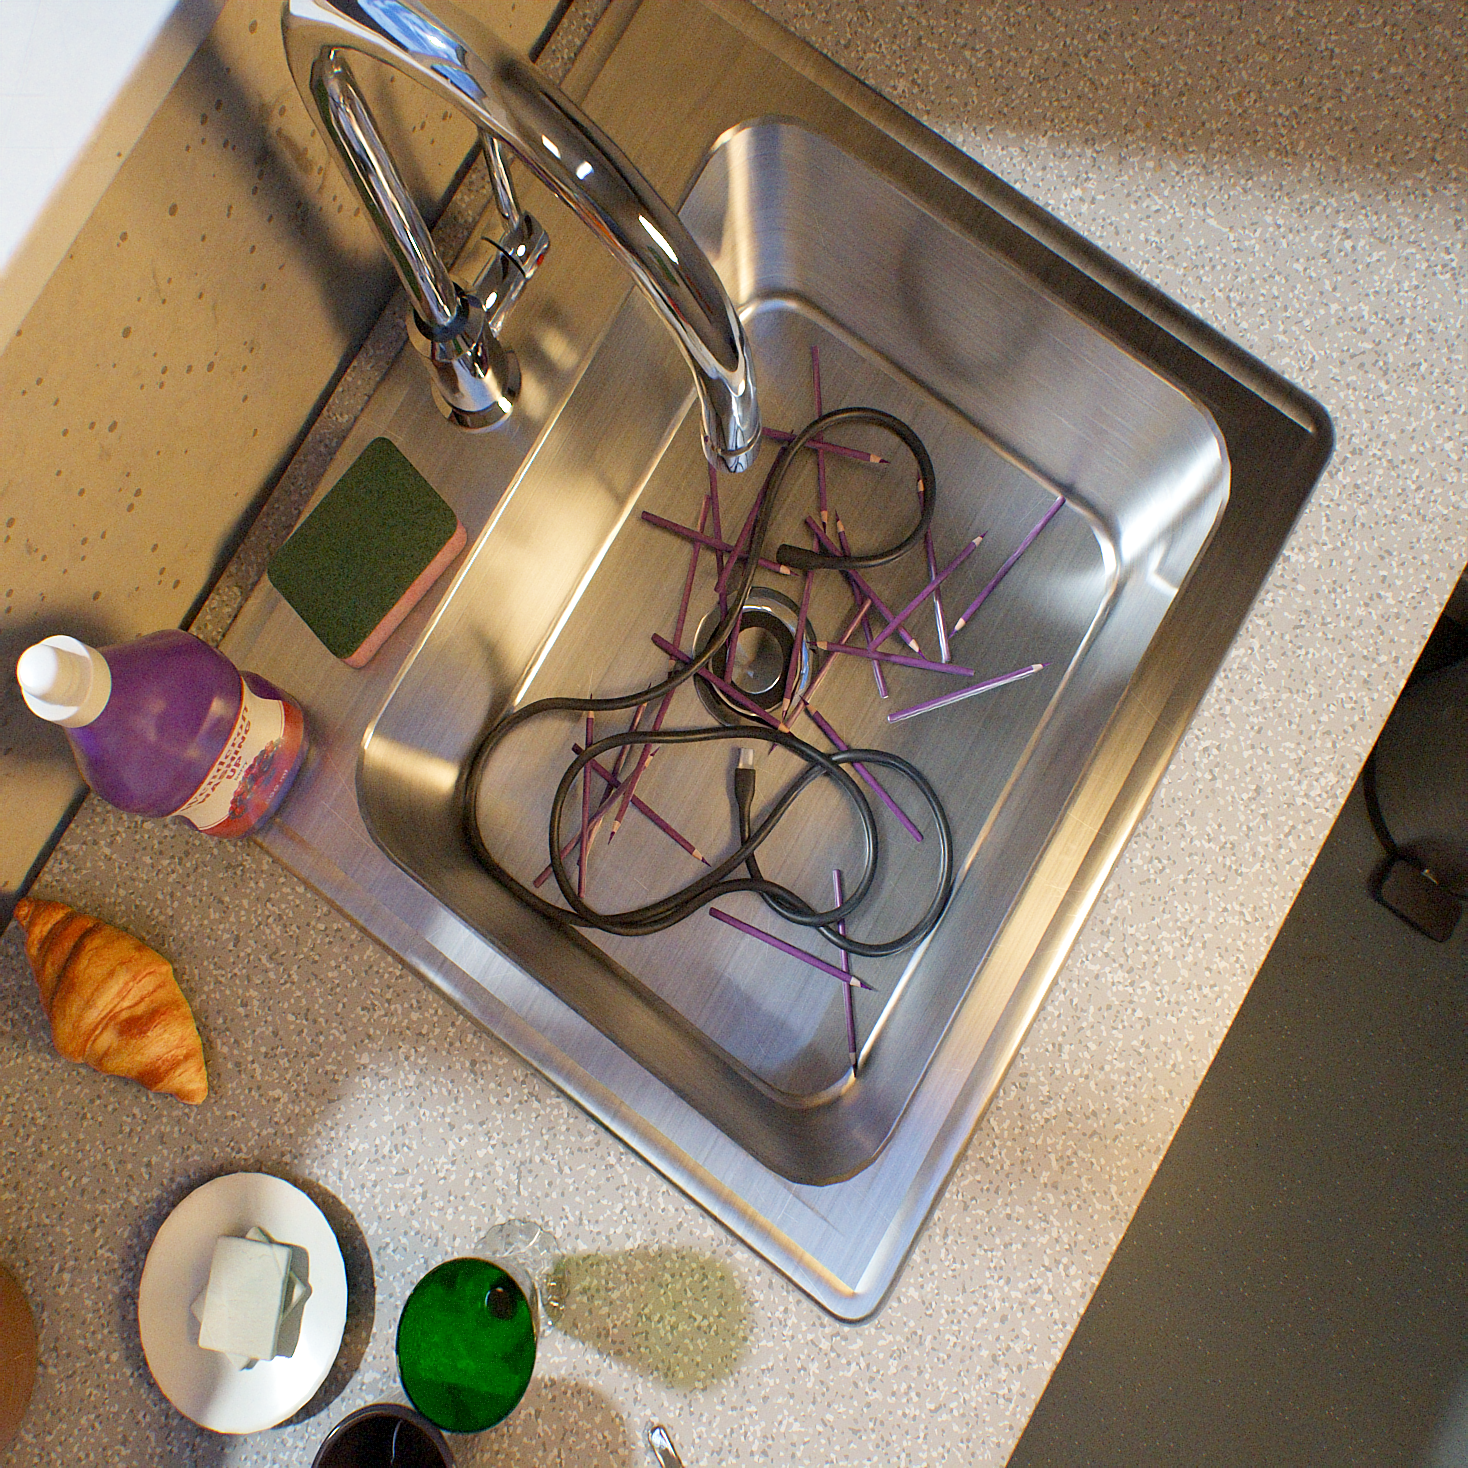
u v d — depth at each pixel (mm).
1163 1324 1537
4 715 652
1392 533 731
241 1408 684
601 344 763
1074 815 715
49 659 513
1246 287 752
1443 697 1450
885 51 777
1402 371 742
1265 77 767
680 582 917
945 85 773
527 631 878
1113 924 710
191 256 609
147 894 730
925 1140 697
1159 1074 699
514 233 698
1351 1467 1511
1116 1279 1545
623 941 887
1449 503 732
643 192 409
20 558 605
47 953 696
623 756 898
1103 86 770
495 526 753
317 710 738
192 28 512
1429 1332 1526
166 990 705
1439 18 768
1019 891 714
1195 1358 1531
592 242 766
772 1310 691
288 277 685
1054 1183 694
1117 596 896
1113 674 777
